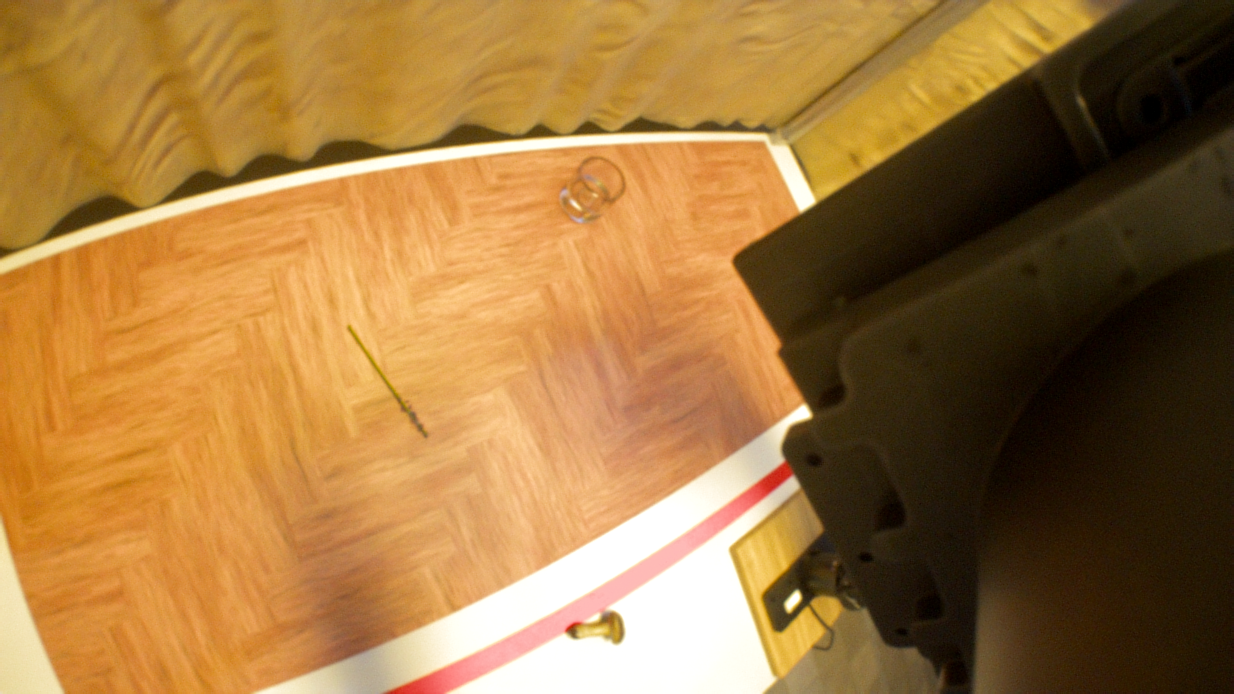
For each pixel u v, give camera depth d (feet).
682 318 1.903
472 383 1.442
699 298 1.979
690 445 1.751
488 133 2.216
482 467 1.381
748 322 2.082
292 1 0.797
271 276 1.231
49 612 0.629
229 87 0.958
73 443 0.814
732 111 2.345
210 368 1.081
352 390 1.266
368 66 1.156
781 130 2.609
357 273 1.362
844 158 2.502
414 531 1.234
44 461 0.749
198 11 0.686
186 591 0.876
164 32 0.663
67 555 0.717
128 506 0.860
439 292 1.472
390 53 1.115
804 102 2.463
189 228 1.130
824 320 0.169
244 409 1.102
